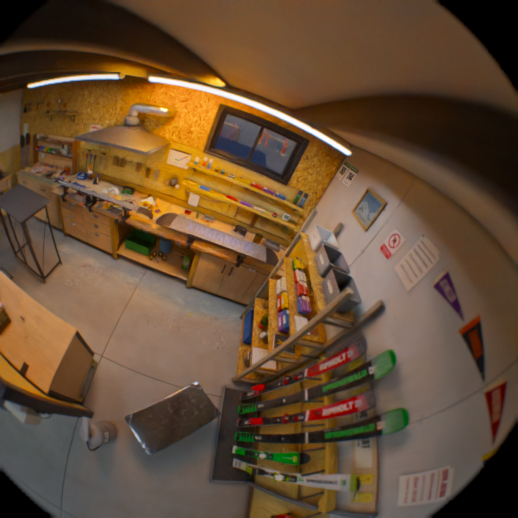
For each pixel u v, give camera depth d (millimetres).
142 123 1934
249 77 944
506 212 76
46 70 324
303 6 127
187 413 1362
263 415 1716
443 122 150
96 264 2413
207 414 1417
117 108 1768
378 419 584
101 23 137
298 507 544
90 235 2374
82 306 1910
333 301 1014
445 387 395
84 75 737
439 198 729
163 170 2331
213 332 2467
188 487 942
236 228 2621
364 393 756
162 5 167
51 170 2084
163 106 1691
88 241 2455
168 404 1361
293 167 2190
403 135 256
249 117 1866
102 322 1917
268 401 1435
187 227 2073
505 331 203
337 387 940
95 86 1496
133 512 464
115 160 2188
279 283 2118
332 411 860
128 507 495
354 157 1805
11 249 1691
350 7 82
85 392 1268
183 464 1143
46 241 2183
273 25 232
